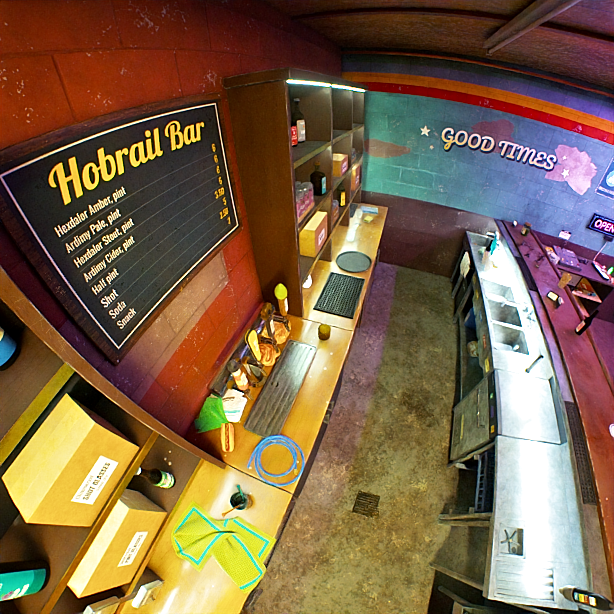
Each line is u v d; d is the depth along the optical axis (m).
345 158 1.912
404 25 1.070
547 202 2.032
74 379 0.548
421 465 1.678
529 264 1.785
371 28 1.204
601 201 1.677
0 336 0.302
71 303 0.515
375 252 2.200
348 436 1.937
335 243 2.326
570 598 0.366
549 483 0.829
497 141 1.920
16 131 0.292
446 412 1.978
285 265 1.431
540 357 1.223
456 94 1.800
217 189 0.989
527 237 2.133
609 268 2.016
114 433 0.463
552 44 0.765
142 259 0.727
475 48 1.250
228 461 1.050
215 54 0.706
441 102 1.919
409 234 3.138
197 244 0.969
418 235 3.092
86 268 0.541
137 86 0.509
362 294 1.828
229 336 1.409
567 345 1.155
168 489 0.730
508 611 0.582
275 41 0.988
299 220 1.323
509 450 1.019
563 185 1.825
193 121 0.738
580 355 1.085
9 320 0.365
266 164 1.044
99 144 0.470
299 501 1.569
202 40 0.624
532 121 1.615
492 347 1.532
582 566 0.496
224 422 1.169
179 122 0.685
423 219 2.916
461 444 1.512
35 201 0.369
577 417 0.845
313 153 1.211
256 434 1.145
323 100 1.260
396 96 2.059
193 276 0.994
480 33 0.939
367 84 2.074
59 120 0.365
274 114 0.867
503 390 1.288
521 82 1.437
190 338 1.085
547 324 1.327
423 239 3.099
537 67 1.246
